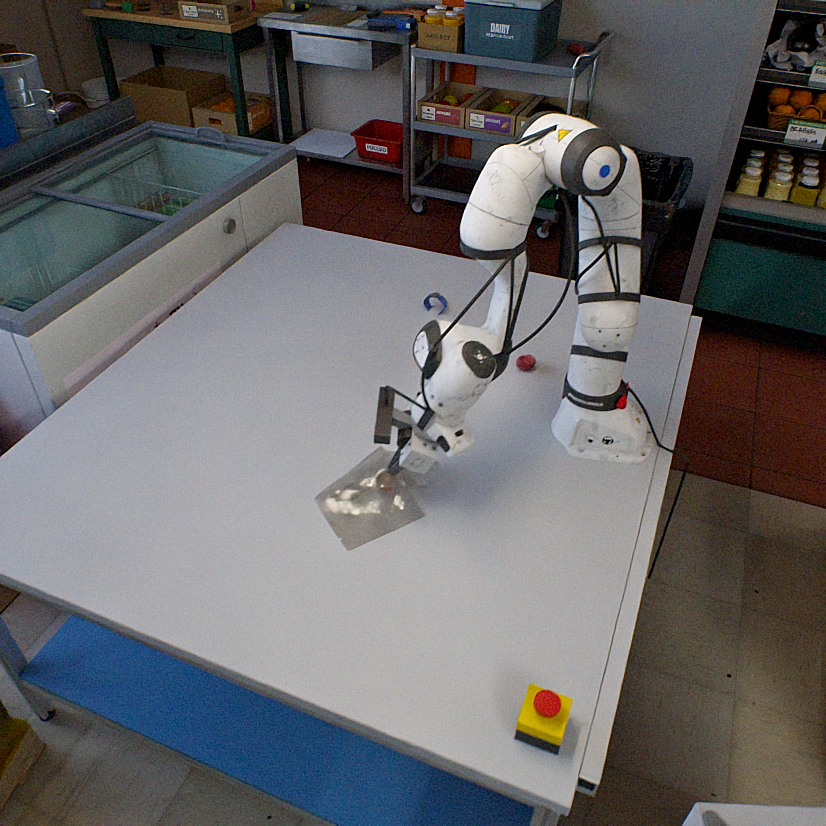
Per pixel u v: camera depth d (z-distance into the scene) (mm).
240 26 3882
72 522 1453
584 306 1383
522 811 1519
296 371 1829
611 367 1494
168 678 1740
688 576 2259
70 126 2578
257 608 1305
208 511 1477
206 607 1306
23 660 1749
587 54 3249
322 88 4420
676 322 2006
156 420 1686
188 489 1523
